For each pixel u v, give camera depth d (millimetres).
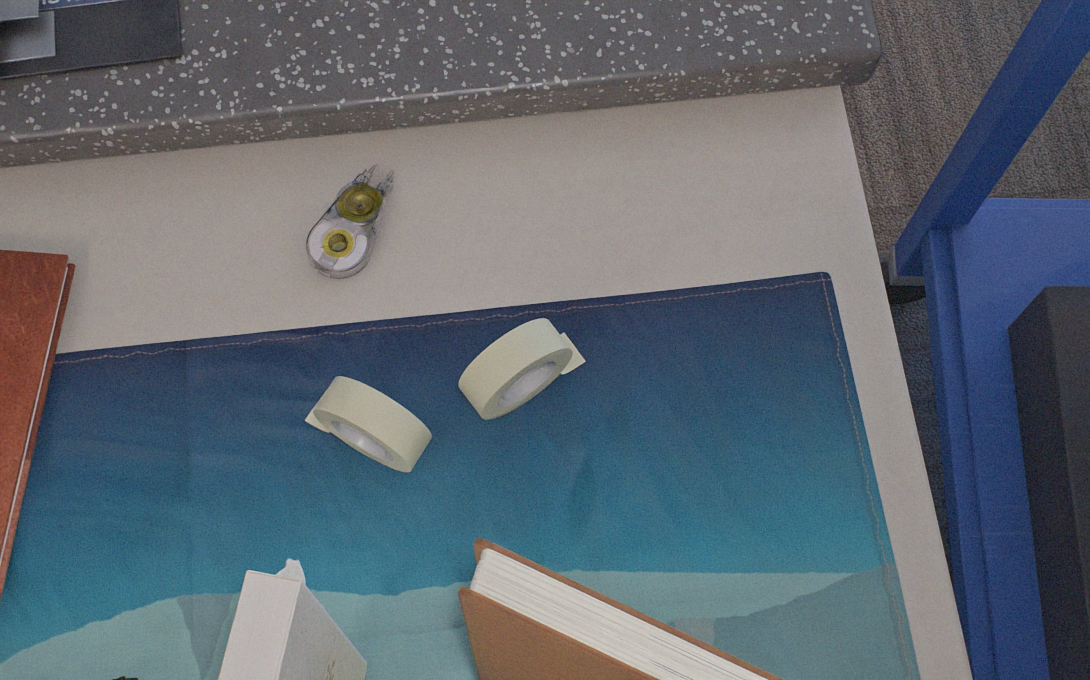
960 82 1628
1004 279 1301
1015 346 1260
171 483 692
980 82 1628
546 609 412
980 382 1264
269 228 743
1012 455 1240
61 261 718
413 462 665
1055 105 1618
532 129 765
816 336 722
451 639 665
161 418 704
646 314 726
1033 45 1055
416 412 706
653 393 710
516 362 657
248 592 464
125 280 732
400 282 732
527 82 736
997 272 1303
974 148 1193
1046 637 1177
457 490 692
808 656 664
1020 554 1208
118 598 672
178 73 736
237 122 732
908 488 694
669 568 678
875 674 661
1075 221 1322
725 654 407
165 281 732
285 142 761
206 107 729
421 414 706
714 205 749
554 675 487
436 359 716
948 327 1297
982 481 1232
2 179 752
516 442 700
